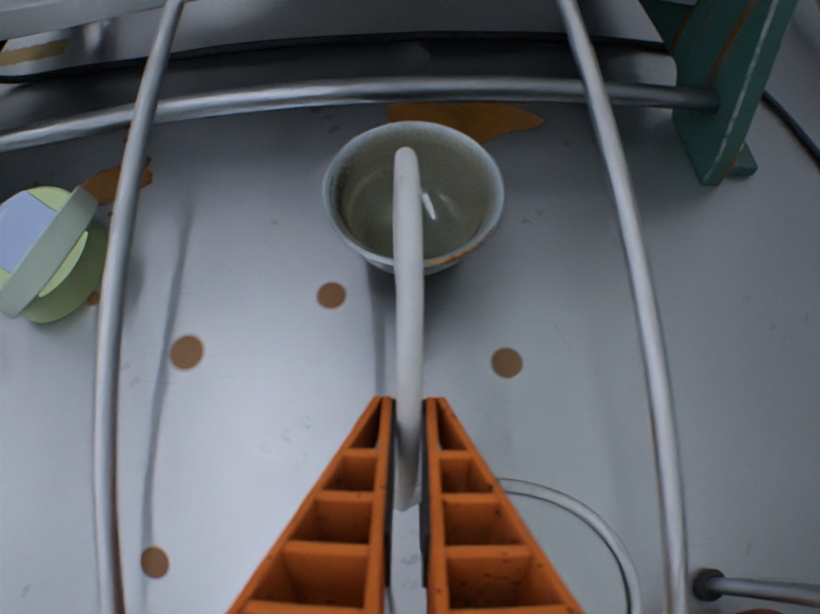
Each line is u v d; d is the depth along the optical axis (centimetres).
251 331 24.2
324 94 24.4
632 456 22.2
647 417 23.0
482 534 9.0
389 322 24.6
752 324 25.2
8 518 19.4
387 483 9.0
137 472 21.0
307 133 29.6
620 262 26.5
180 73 32.1
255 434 22.1
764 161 30.6
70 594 18.3
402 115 30.3
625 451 22.3
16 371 22.6
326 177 21.8
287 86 24.2
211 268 25.6
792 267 27.0
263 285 25.2
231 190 27.7
